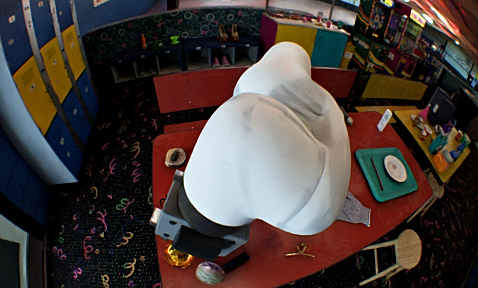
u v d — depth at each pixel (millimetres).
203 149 123
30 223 879
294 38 2379
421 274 973
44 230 1030
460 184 1655
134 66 2335
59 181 1272
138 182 1553
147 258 1160
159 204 693
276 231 657
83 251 1075
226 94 1272
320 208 119
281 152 110
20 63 556
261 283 535
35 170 1072
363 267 1148
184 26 2437
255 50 2694
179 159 805
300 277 546
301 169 115
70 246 1065
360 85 2993
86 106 1641
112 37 2173
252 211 132
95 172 1562
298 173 115
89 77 1684
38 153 974
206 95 1239
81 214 1274
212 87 1204
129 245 1199
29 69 670
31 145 895
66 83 1216
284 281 539
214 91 1231
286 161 111
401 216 679
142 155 1737
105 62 2425
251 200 124
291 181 114
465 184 1650
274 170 111
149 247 1217
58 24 891
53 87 1017
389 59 2808
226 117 115
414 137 1070
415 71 3561
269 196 118
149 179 1583
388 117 967
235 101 123
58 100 1110
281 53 230
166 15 2221
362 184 797
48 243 1005
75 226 1191
